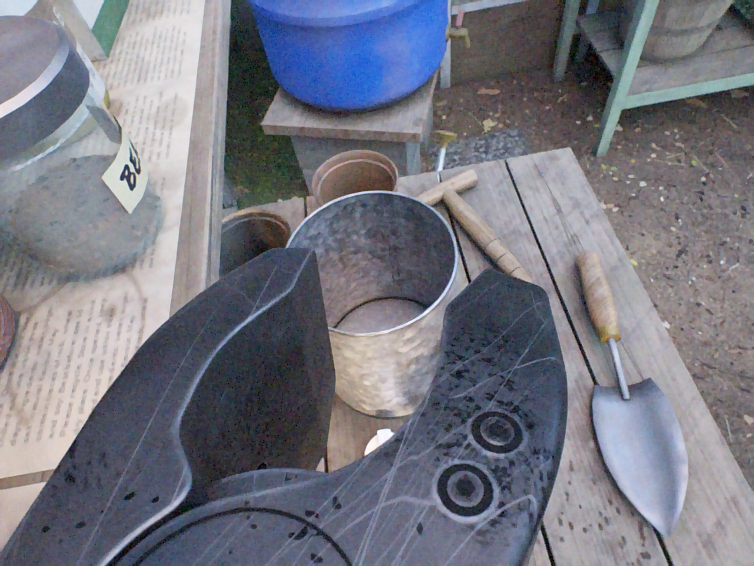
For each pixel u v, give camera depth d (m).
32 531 0.076
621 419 0.543
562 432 0.087
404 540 0.072
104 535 0.075
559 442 0.085
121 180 0.214
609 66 1.794
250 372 0.117
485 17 2.016
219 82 0.324
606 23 1.934
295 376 0.136
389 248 0.569
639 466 0.511
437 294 0.597
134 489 0.080
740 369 1.426
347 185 0.714
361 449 0.561
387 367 0.463
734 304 1.535
